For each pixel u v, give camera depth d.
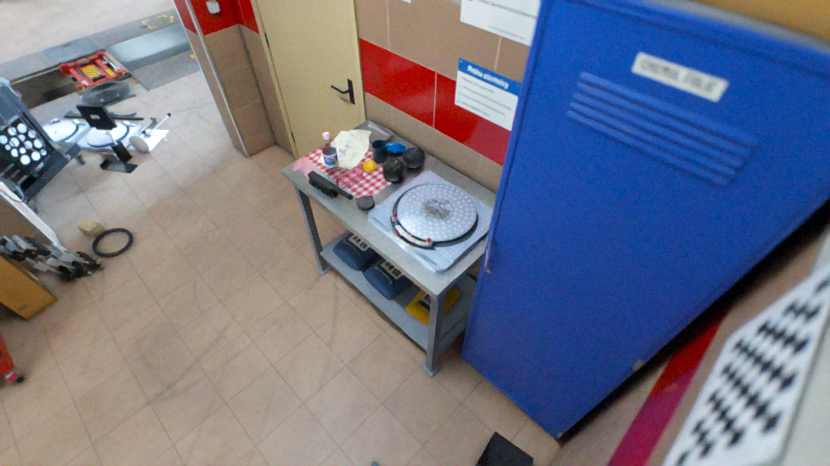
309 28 2.258
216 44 2.821
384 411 2.126
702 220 0.852
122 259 2.823
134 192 3.276
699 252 0.897
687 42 0.696
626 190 0.943
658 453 0.741
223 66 2.941
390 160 1.945
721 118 0.723
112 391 2.216
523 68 1.431
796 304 0.628
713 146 0.758
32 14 5.892
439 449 2.001
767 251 0.792
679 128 0.779
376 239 1.727
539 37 0.883
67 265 2.591
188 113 4.023
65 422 2.111
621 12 0.741
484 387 2.198
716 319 1.017
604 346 1.315
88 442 2.045
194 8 2.599
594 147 0.941
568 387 1.617
